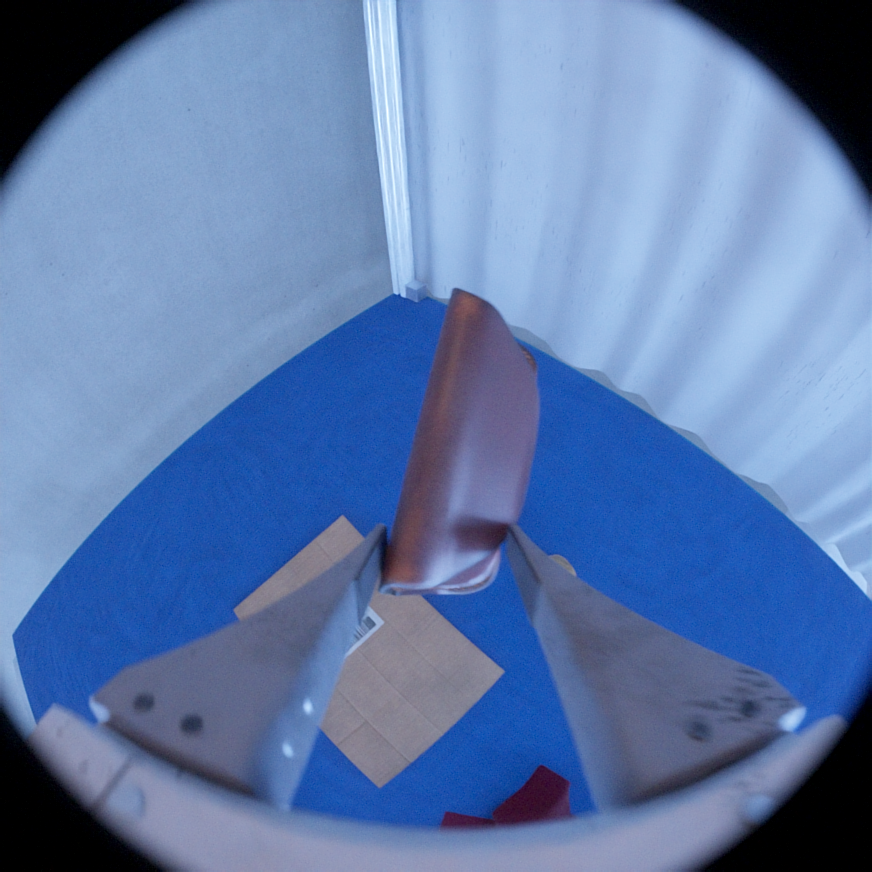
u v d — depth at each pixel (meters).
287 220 0.664
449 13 0.247
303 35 0.343
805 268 0.220
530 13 0.202
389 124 0.433
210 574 0.408
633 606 0.368
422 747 0.287
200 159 0.420
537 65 0.271
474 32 0.266
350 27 0.380
